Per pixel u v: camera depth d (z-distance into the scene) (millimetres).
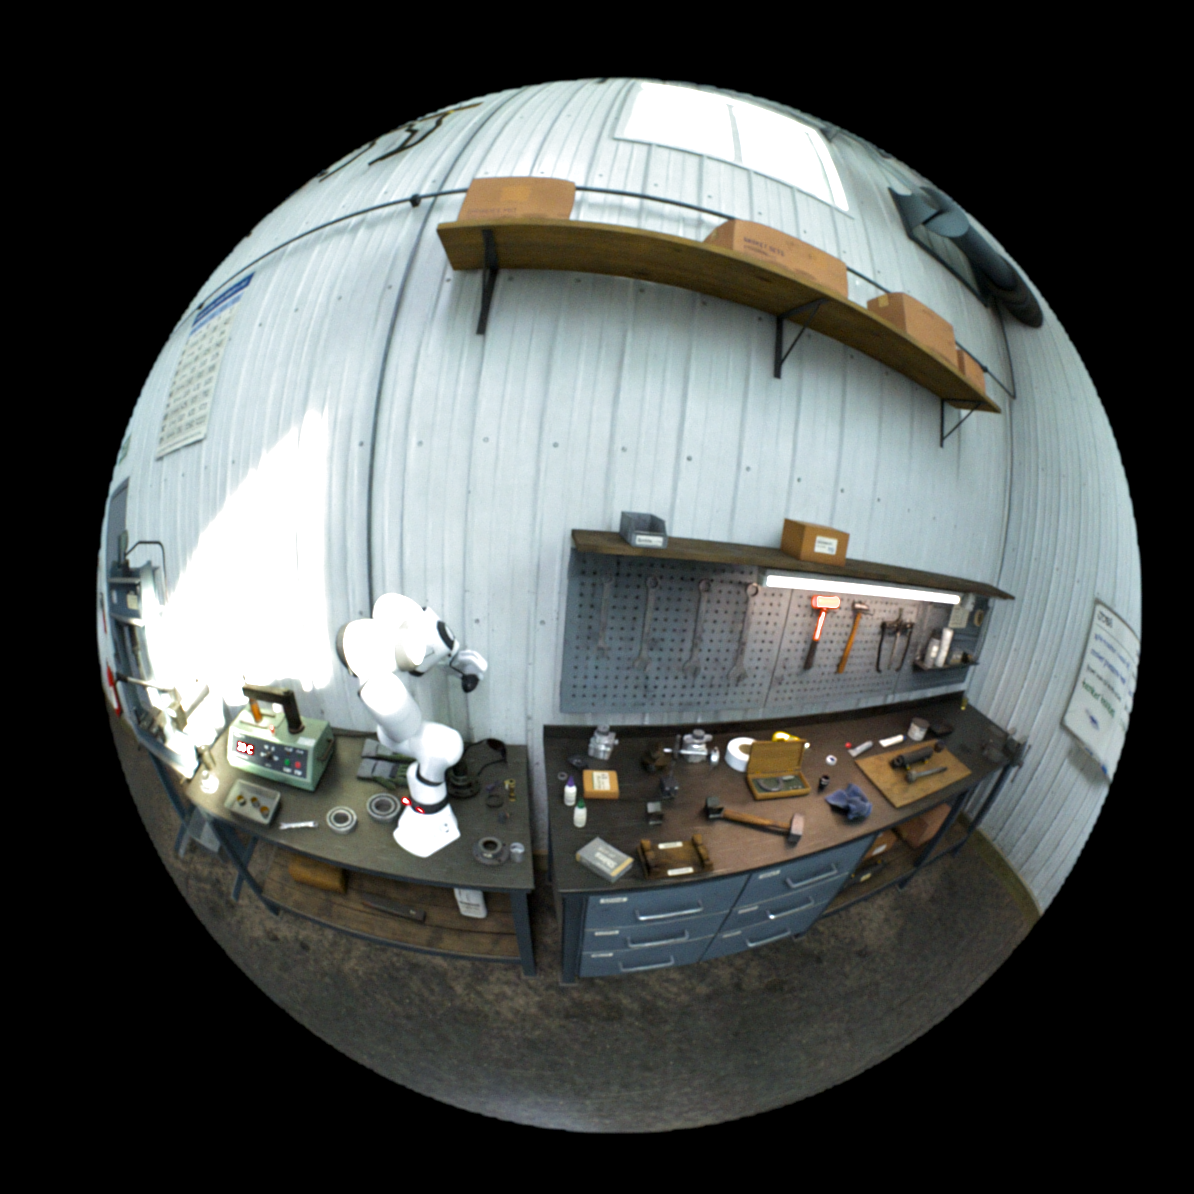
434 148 725
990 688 2071
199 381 851
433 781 1054
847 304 993
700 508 1528
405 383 1200
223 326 787
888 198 1050
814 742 1749
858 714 1944
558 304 1208
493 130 747
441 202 929
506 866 1060
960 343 1452
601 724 1737
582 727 1655
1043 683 1557
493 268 1079
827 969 1269
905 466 1626
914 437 1568
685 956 1284
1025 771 1554
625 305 1246
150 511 950
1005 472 1771
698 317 1281
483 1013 1026
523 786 1416
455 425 1286
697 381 1379
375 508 1317
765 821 1245
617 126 836
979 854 1711
